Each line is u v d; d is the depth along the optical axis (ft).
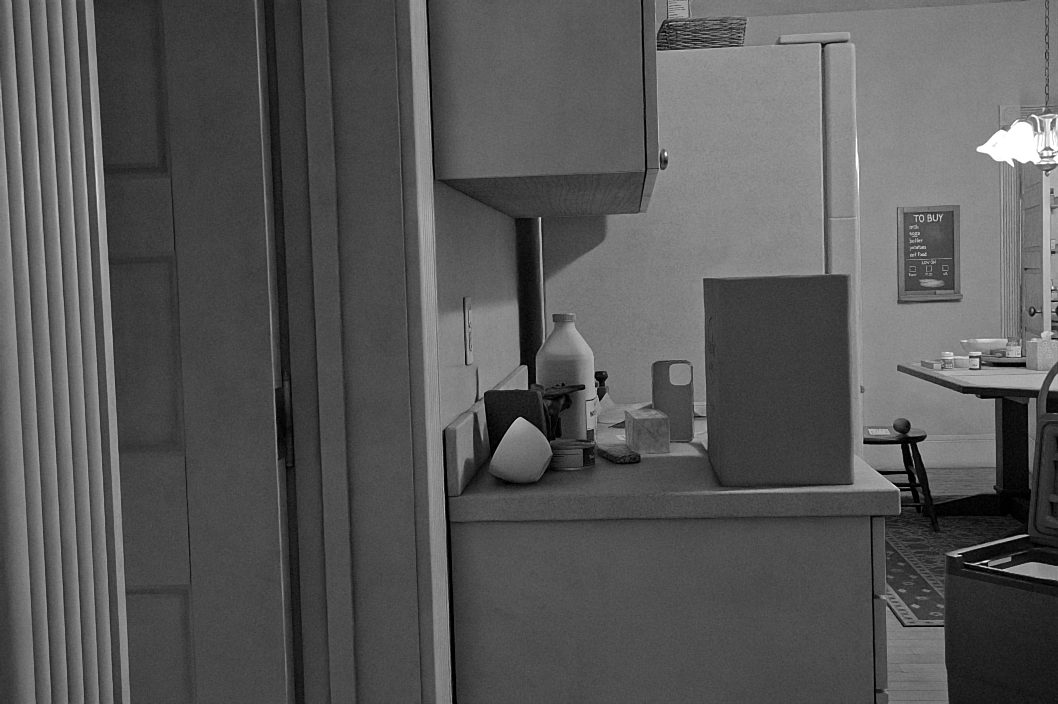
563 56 5.645
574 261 9.773
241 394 4.880
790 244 9.632
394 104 4.898
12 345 1.653
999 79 23.832
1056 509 11.364
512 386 8.449
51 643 1.760
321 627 5.051
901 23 23.912
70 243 1.835
